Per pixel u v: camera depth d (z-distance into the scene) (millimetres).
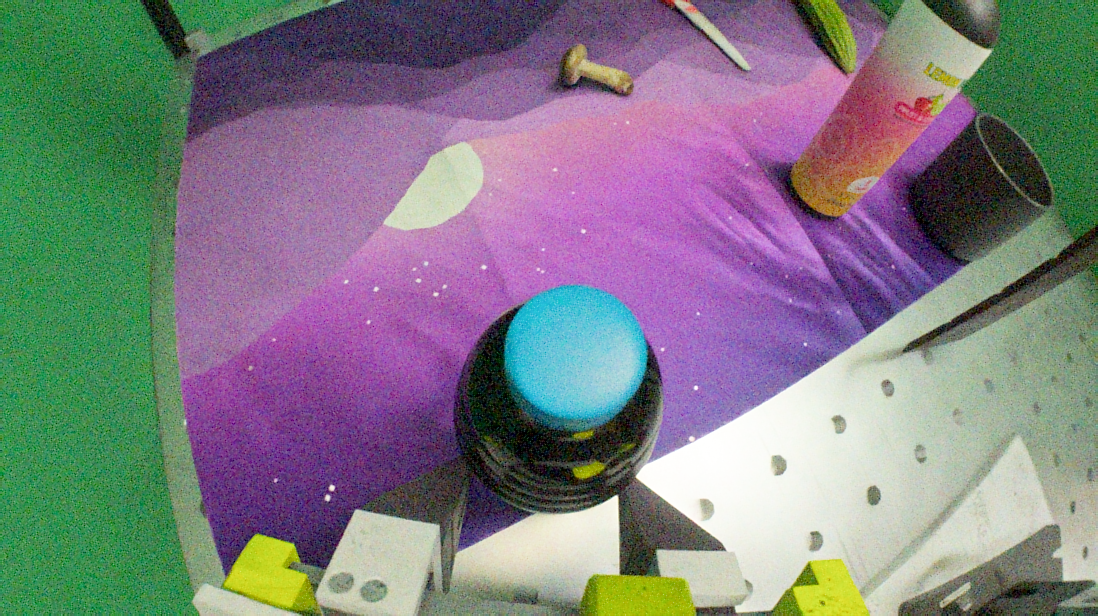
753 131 330
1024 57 313
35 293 140
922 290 283
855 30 425
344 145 302
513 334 76
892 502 223
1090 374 266
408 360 243
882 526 218
